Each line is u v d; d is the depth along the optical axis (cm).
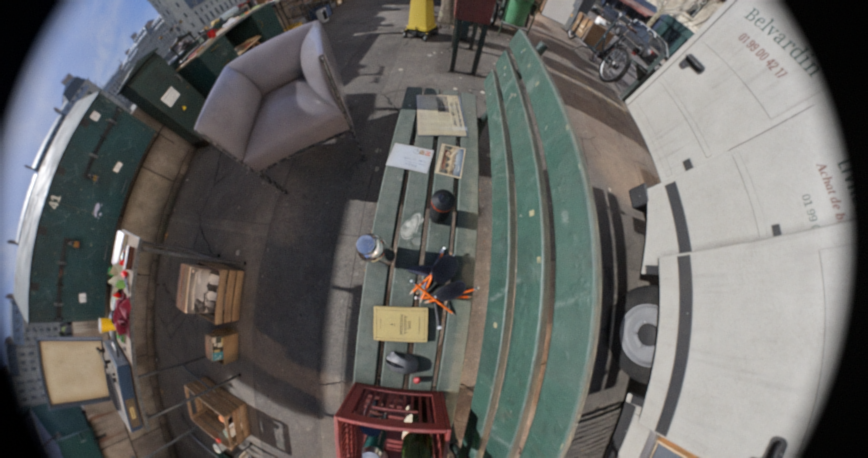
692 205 38.1
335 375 85.6
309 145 80.7
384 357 48.9
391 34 158.5
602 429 71.6
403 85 130.7
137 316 61.5
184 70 61.3
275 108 64.2
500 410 29.2
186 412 62.4
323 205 106.2
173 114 69.3
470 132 65.6
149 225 80.9
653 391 38.5
